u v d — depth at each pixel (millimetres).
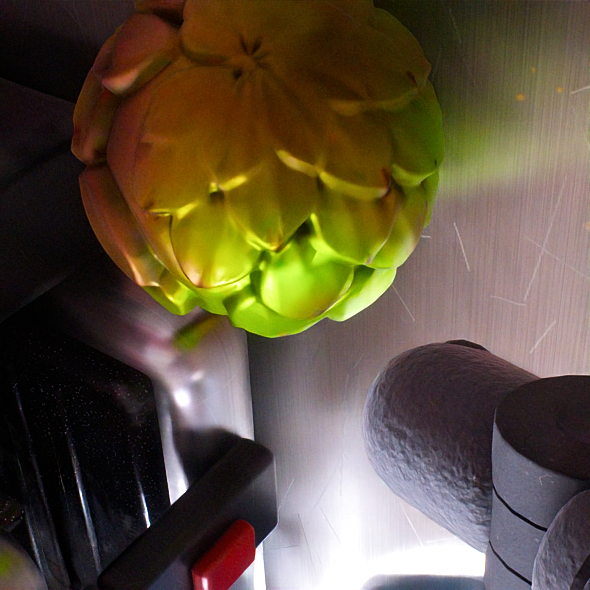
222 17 165
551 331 225
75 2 263
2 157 238
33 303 268
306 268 173
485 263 226
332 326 267
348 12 171
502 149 208
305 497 316
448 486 129
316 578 336
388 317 253
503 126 205
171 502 277
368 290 190
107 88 175
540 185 207
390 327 255
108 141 179
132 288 261
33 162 243
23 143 242
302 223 170
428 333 248
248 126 161
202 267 173
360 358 267
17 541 228
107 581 239
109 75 173
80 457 274
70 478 277
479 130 209
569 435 119
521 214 214
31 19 277
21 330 265
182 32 166
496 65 199
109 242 184
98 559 297
